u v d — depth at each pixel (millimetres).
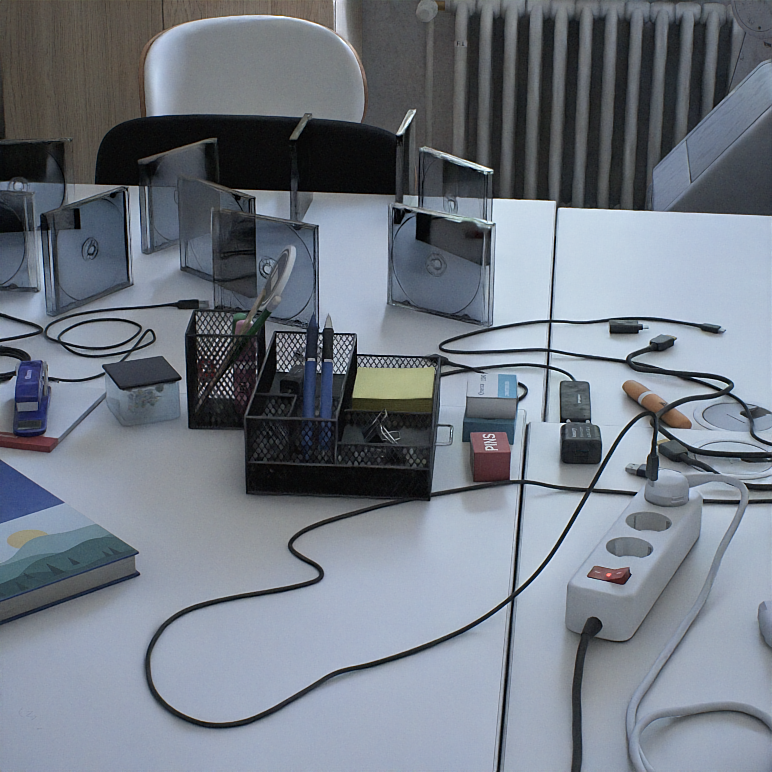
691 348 2042
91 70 4184
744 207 2701
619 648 1398
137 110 4205
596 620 1401
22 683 1330
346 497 1622
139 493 1629
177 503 1611
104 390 1836
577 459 1709
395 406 1712
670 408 1835
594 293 2213
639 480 1680
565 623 1427
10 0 4147
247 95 3743
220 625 1411
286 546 1536
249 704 1306
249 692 1321
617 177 4552
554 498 1644
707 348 2042
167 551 1526
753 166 2676
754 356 2020
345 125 2621
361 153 2609
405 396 1714
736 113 2825
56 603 1437
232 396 1841
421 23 4473
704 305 2175
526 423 1827
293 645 1384
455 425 1776
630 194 4417
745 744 1276
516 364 1965
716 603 1465
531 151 4408
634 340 2064
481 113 4391
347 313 2123
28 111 4243
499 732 1277
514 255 2329
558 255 2349
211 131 2650
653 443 1481
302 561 1511
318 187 2635
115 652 1372
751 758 1260
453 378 1937
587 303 2179
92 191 2588
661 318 2122
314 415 1712
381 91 4552
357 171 2614
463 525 1575
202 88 3691
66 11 4138
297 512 1596
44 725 1278
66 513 1541
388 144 2598
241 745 1257
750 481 1680
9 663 1355
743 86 2919
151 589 1464
